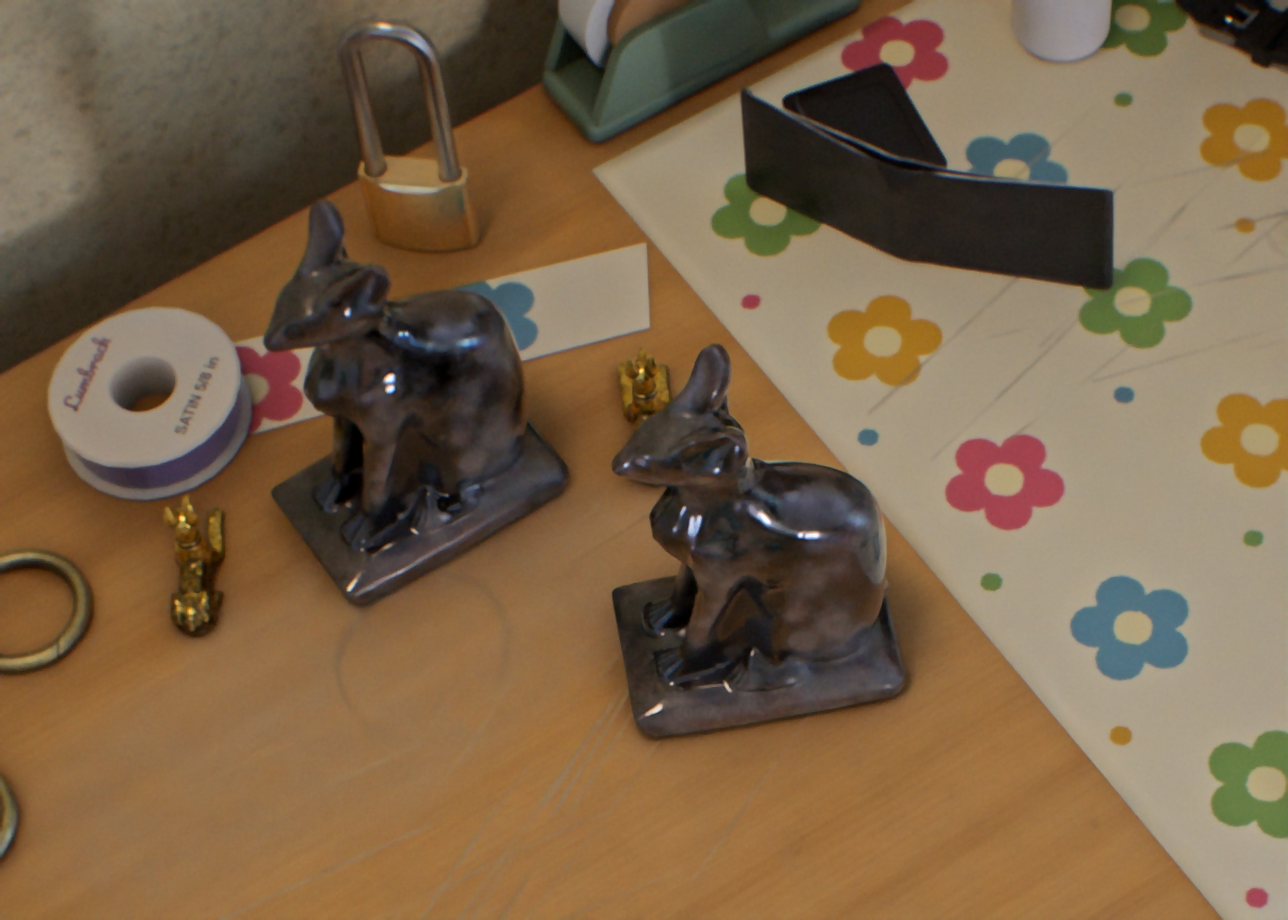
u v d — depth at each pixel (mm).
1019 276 1121
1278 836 1019
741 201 1144
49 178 1117
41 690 1066
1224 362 1103
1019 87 1163
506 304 1127
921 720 1044
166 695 1062
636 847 1028
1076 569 1067
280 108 1161
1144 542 1071
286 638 1070
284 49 1136
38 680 1067
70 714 1061
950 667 1052
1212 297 1116
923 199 1090
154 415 1087
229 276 1141
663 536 976
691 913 1016
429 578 1078
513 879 1025
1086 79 1164
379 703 1057
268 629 1072
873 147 1150
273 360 1122
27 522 1097
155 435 1083
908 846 1023
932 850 1022
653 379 1106
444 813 1037
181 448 1080
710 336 1118
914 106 1158
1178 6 1178
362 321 976
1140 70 1165
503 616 1070
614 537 1082
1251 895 1010
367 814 1038
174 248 1188
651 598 1052
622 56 1123
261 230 1210
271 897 1026
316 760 1048
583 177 1153
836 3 1173
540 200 1149
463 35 1188
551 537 1083
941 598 1065
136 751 1053
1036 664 1051
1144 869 1016
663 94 1156
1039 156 1148
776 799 1033
